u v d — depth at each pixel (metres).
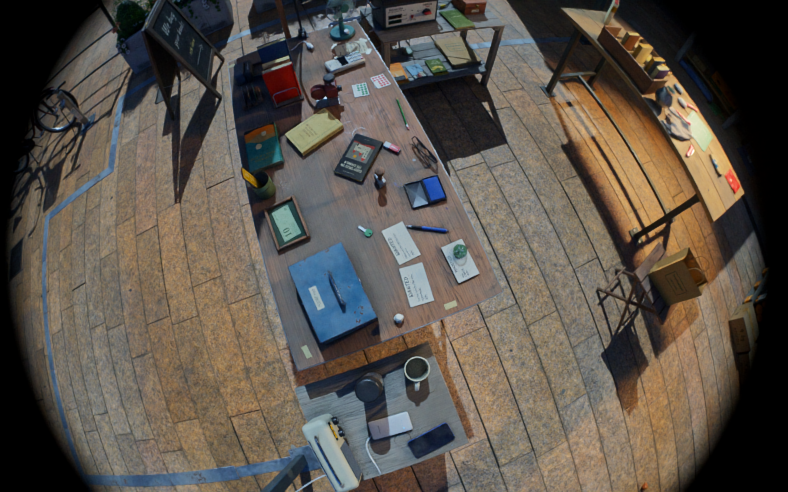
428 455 1.029
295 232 1.129
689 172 1.212
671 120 1.266
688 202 1.323
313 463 1.547
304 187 1.185
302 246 1.123
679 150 1.242
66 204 2.044
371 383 0.861
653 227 1.683
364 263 1.104
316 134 1.226
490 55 1.948
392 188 1.180
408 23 1.617
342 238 1.129
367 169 1.188
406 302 1.067
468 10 1.655
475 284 1.081
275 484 1.090
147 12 1.958
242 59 1.411
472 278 1.087
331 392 1.098
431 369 1.119
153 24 1.413
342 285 0.994
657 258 1.384
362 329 1.044
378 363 1.127
